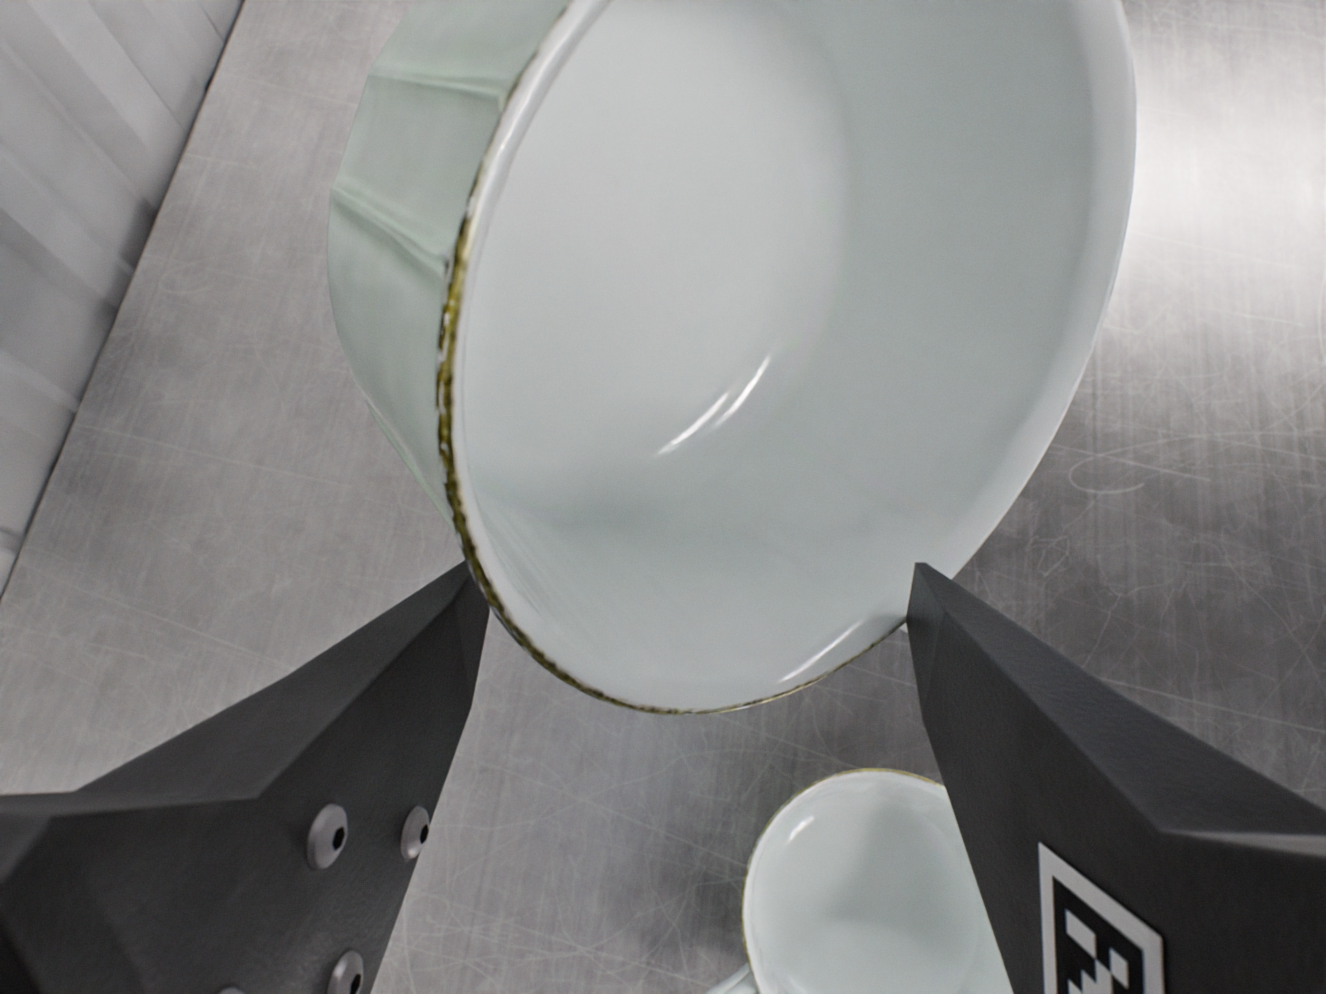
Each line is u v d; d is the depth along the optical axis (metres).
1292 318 0.408
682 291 0.143
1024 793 0.090
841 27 0.121
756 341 0.155
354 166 0.101
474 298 0.124
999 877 0.097
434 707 0.109
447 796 0.366
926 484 0.135
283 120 0.500
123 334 0.459
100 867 0.058
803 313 0.155
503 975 0.341
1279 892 0.057
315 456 0.425
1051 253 0.120
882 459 0.141
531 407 0.137
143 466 0.431
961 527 0.129
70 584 0.412
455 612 0.112
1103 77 0.101
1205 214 0.431
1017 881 0.093
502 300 0.127
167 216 0.483
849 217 0.146
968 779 0.103
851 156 0.140
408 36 0.096
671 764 0.363
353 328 0.102
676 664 0.113
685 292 0.143
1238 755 0.347
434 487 0.092
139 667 0.396
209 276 0.467
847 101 0.134
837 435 0.148
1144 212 0.434
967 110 0.118
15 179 0.421
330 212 0.106
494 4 0.081
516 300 0.128
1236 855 0.061
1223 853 0.062
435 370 0.072
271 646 0.394
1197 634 0.364
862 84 0.129
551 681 0.379
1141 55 0.467
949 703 0.108
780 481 0.149
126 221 0.504
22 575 0.416
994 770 0.097
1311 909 0.054
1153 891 0.070
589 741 0.369
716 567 0.138
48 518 0.425
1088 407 0.402
